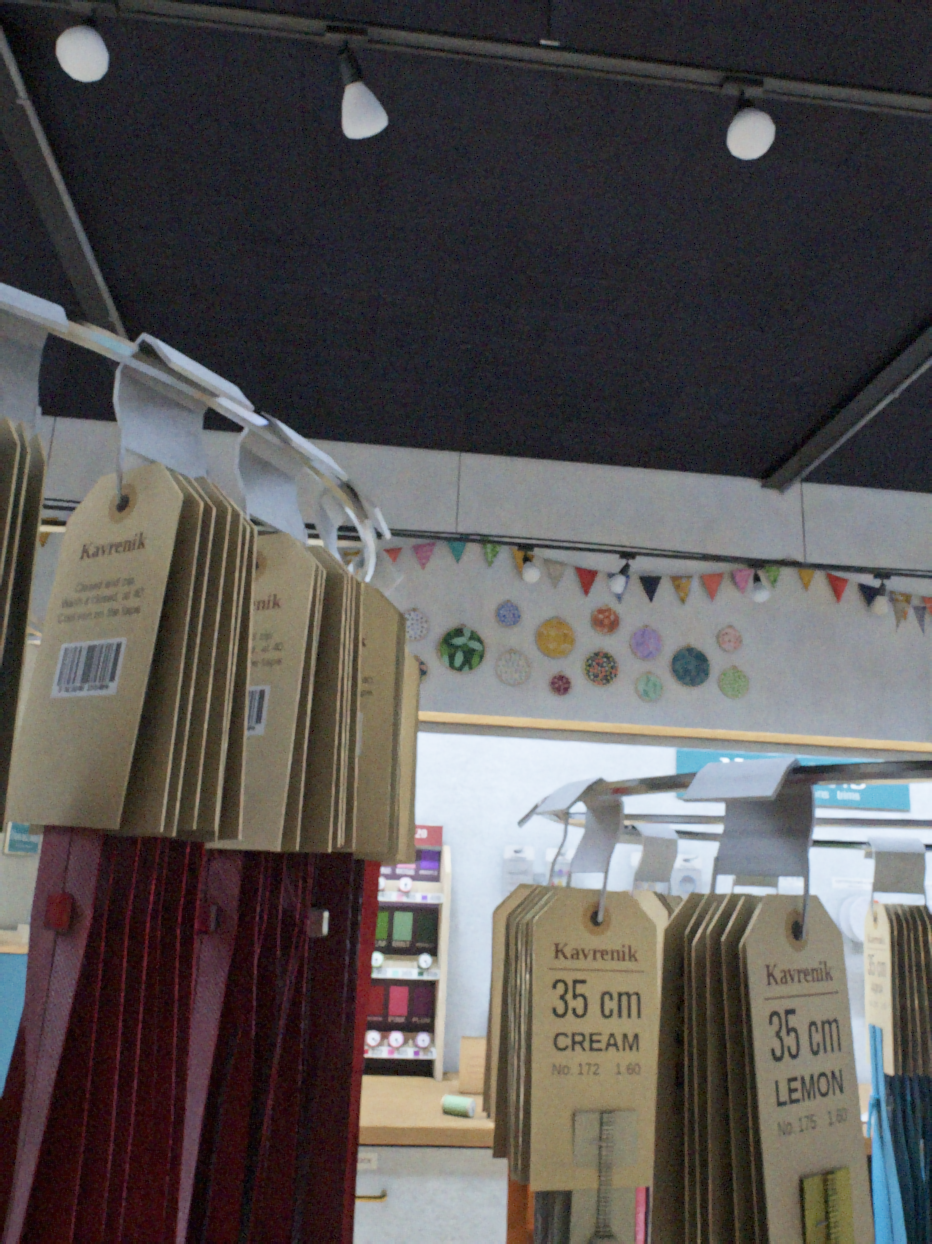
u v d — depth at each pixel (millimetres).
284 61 3609
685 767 2482
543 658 6503
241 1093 339
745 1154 327
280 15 2059
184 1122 310
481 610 6539
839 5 3282
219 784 313
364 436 6629
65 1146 281
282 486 423
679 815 597
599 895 445
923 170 4001
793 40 3423
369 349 5540
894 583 6921
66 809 302
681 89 3653
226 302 5148
